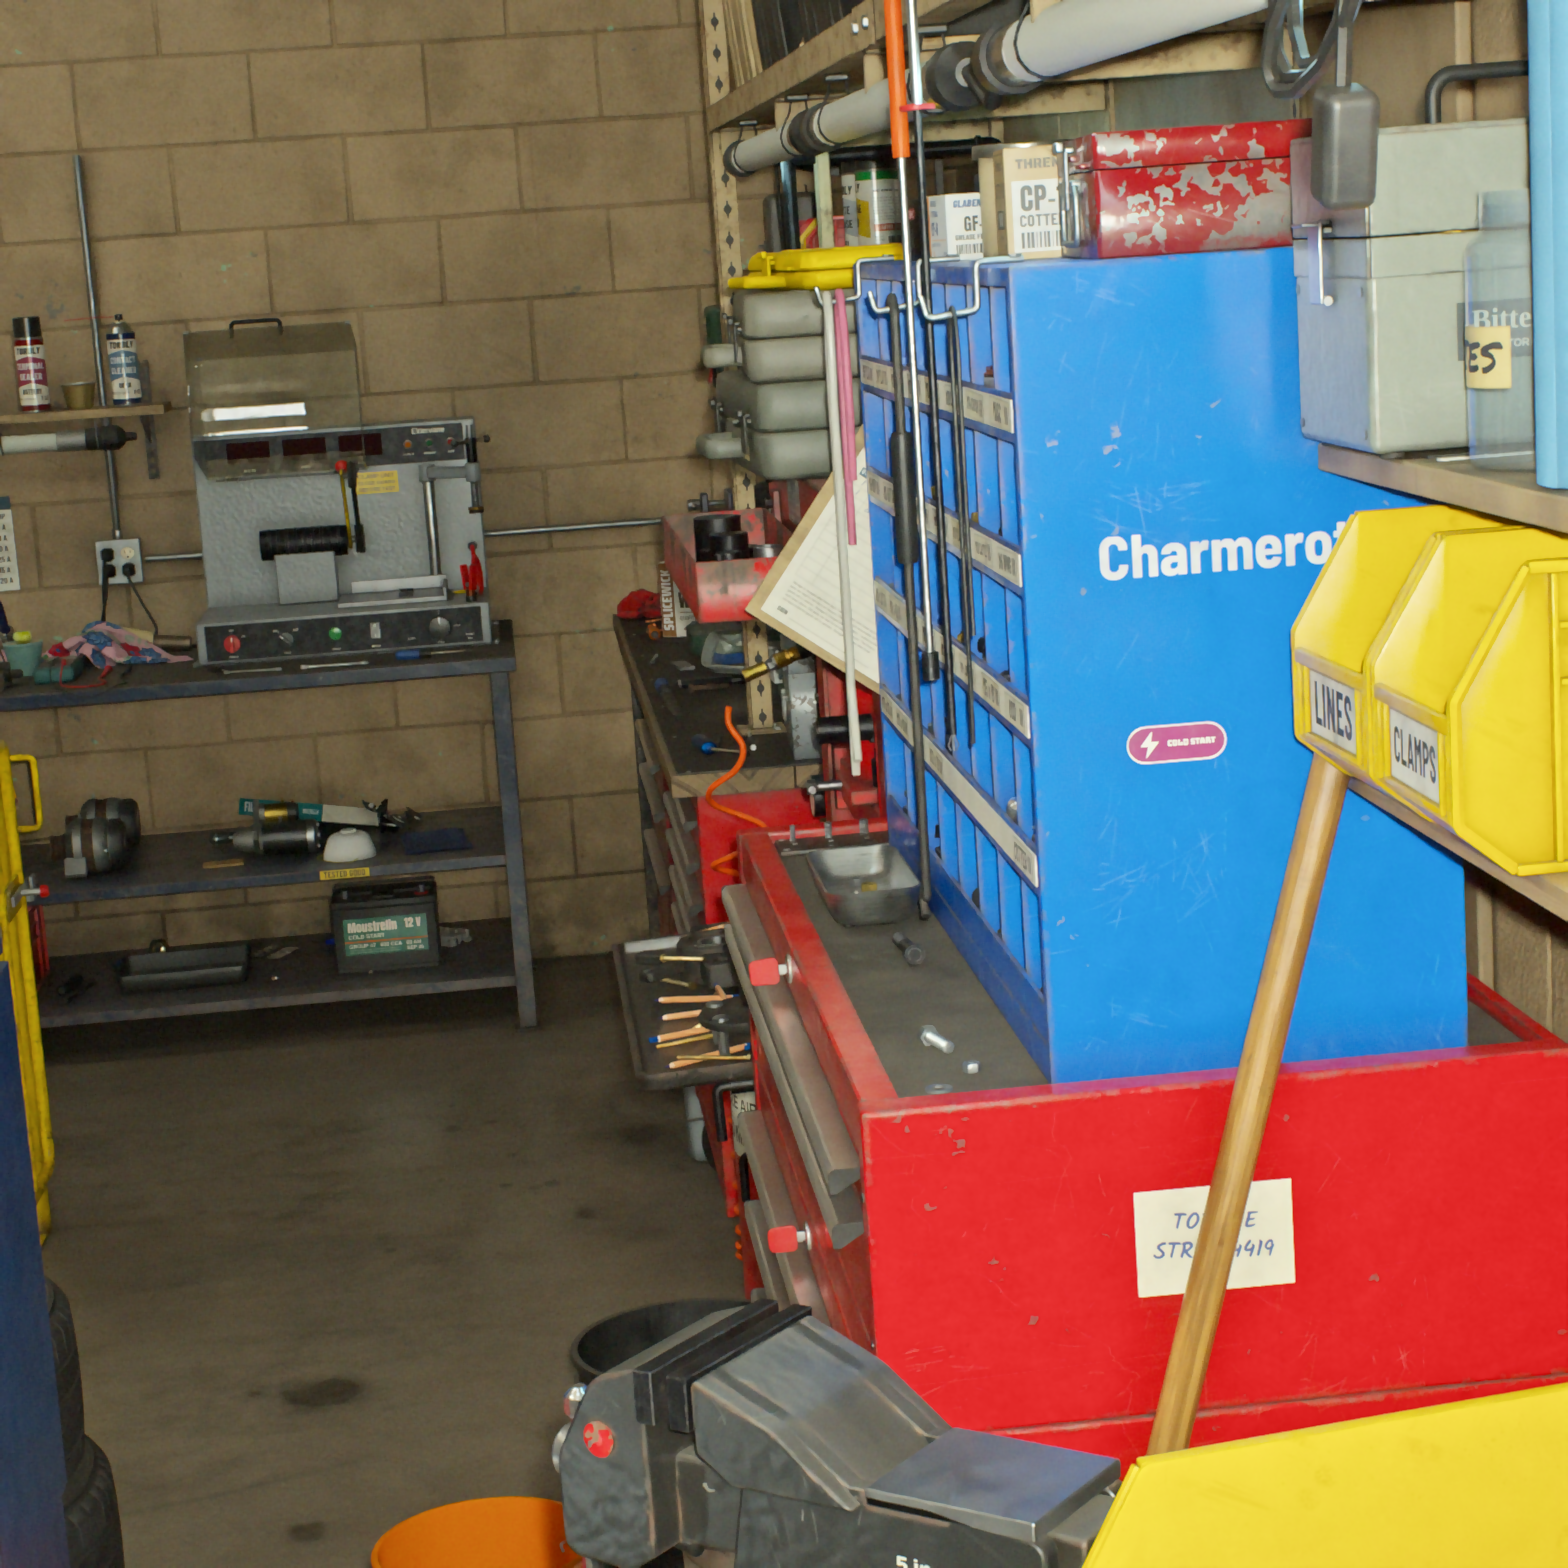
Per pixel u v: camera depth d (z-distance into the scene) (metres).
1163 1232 2.108
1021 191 2.347
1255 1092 2.052
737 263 5.082
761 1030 2.676
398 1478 4.426
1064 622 2.079
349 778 7.477
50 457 7.276
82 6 7.110
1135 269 2.043
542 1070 6.572
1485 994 2.274
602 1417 1.709
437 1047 6.823
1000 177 2.380
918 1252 2.093
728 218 5.068
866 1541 1.630
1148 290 2.046
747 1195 3.941
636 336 7.362
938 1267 2.096
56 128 7.150
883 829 3.084
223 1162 6.054
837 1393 1.690
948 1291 2.100
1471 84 2.596
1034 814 2.108
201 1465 4.525
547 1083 6.466
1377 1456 1.525
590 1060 6.626
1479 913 2.723
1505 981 2.709
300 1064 6.758
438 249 7.283
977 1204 2.091
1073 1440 2.128
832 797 3.832
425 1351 4.931
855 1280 2.242
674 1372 1.673
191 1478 4.480
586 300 7.336
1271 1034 2.046
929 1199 2.087
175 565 7.348
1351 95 1.275
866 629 2.958
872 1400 1.699
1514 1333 2.146
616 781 7.543
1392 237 1.852
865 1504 1.625
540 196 7.284
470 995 7.283
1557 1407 1.549
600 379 7.374
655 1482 1.704
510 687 7.477
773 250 6.583
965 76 2.505
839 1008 2.358
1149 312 2.049
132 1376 4.911
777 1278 2.893
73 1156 6.168
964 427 2.146
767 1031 2.654
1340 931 2.136
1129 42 1.861
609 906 7.595
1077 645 2.083
